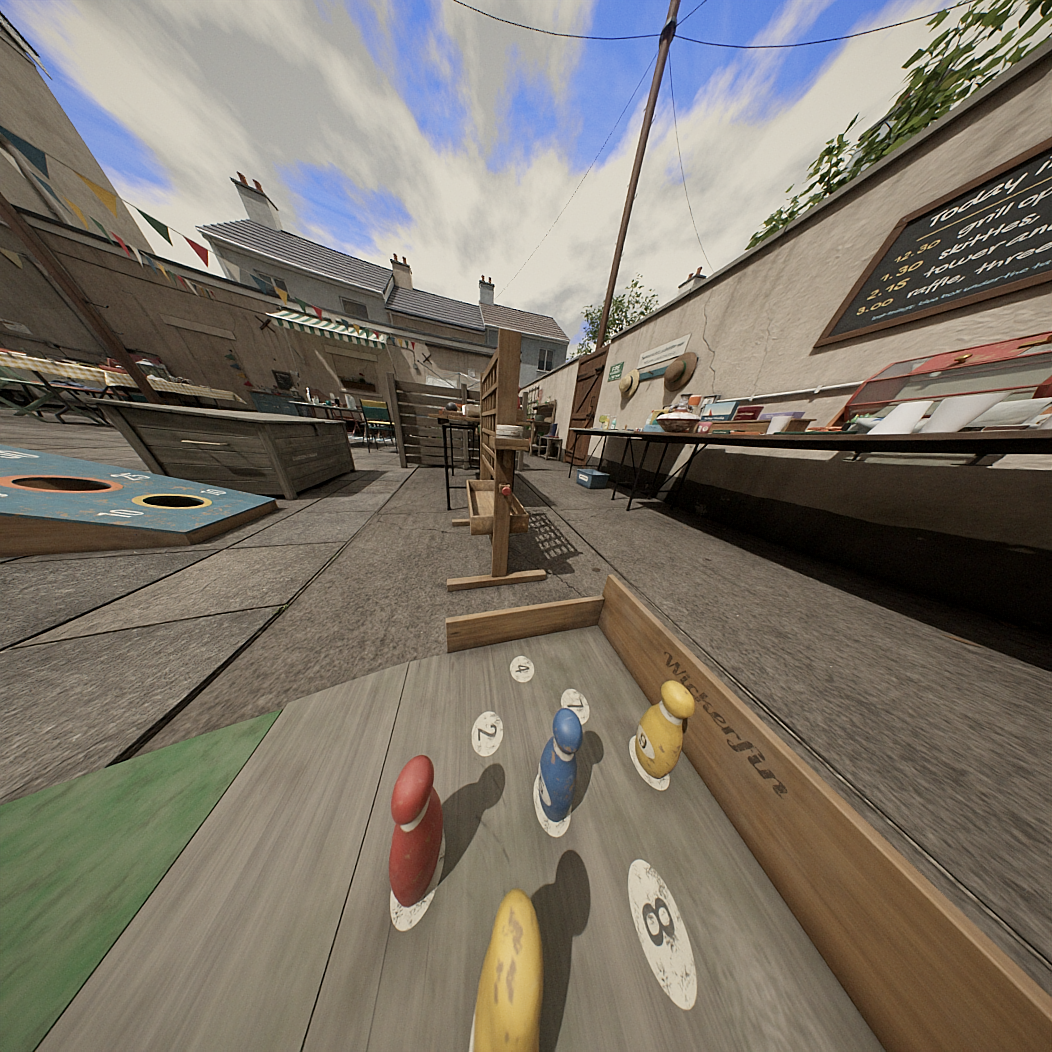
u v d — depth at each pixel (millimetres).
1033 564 1123
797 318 1636
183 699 606
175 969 363
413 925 352
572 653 688
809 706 686
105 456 2413
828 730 644
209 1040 330
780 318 1705
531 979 221
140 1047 338
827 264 1559
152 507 1208
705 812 453
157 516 1171
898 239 1376
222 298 6115
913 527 1287
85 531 1075
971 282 1224
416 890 330
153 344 6205
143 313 6029
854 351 1438
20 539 1054
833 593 1190
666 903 380
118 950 384
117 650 717
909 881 307
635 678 636
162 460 1542
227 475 1629
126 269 5808
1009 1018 286
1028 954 459
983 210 1236
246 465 1627
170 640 735
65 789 502
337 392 7165
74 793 496
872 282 1414
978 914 474
